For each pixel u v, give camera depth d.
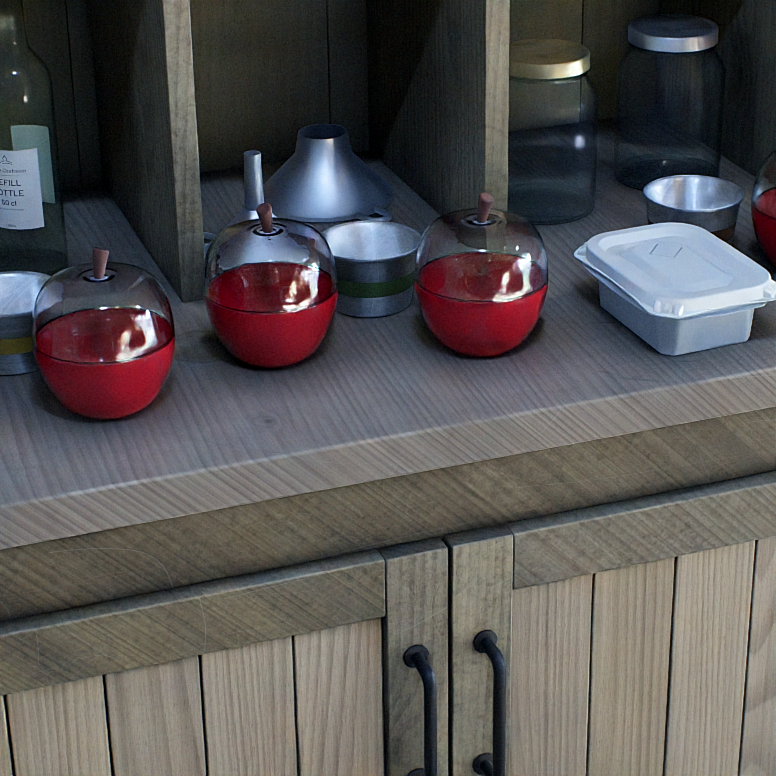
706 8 1.955
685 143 2.009
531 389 1.508
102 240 1.795
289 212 1.829
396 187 1.907
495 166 1.712
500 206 1.730
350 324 1.621
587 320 1.621
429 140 1.831
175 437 1.446
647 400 1.507
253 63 1.930
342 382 1.524
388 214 1.821
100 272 1.445
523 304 1.523
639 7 2.048
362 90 1.981
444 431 1.456
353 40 1.955
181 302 1.666
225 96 1.934
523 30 2.013
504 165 1.715
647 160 1.965
